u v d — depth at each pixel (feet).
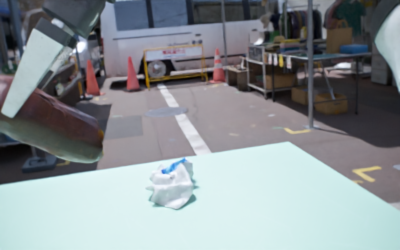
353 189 2.619
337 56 13.383
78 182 3.166
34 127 1.225
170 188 2.610
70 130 1.312
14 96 1.140
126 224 2.402
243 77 21.517
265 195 2.641
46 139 1.263
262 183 2.841
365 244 1.984
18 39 10.846
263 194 2.659
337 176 2.853
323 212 2.345
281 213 2.376
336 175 2.873
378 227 2.131
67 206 2.730
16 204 2.837
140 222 2.412
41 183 3.213
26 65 1.105
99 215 2.552
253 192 2.703
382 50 1.301
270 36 21.740
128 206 2.649
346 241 2.025
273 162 3.245
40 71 1.115
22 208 2.760
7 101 1.145
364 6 21.608
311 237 2.089
